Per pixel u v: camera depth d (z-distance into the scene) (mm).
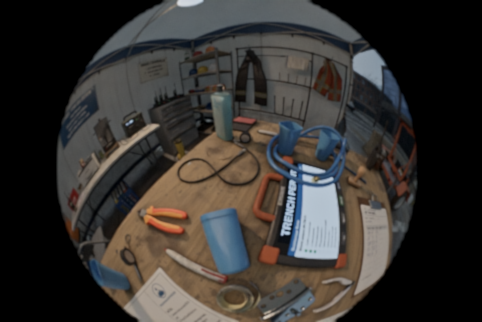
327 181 245
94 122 524
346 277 66
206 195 260
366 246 90
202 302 87
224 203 244
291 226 178
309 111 1514
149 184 1369
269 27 723
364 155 1718
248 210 230
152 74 1093
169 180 295
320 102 1304
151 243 162
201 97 2296
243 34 964
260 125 528
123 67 528
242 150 360
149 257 137
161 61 1069
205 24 743
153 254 145
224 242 137
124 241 143
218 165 332
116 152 733
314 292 77
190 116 1771
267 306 79
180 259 140
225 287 109
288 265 129
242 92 1699
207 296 100
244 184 280
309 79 1156
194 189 272
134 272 93
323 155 308
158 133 1581
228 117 364
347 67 546
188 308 69
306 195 223
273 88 1561
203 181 291
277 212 204
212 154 372
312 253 132
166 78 1388
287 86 1425
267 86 1579
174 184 284
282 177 268
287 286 105
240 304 89
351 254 104
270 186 271
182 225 204
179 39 994
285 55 946
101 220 742
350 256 102
